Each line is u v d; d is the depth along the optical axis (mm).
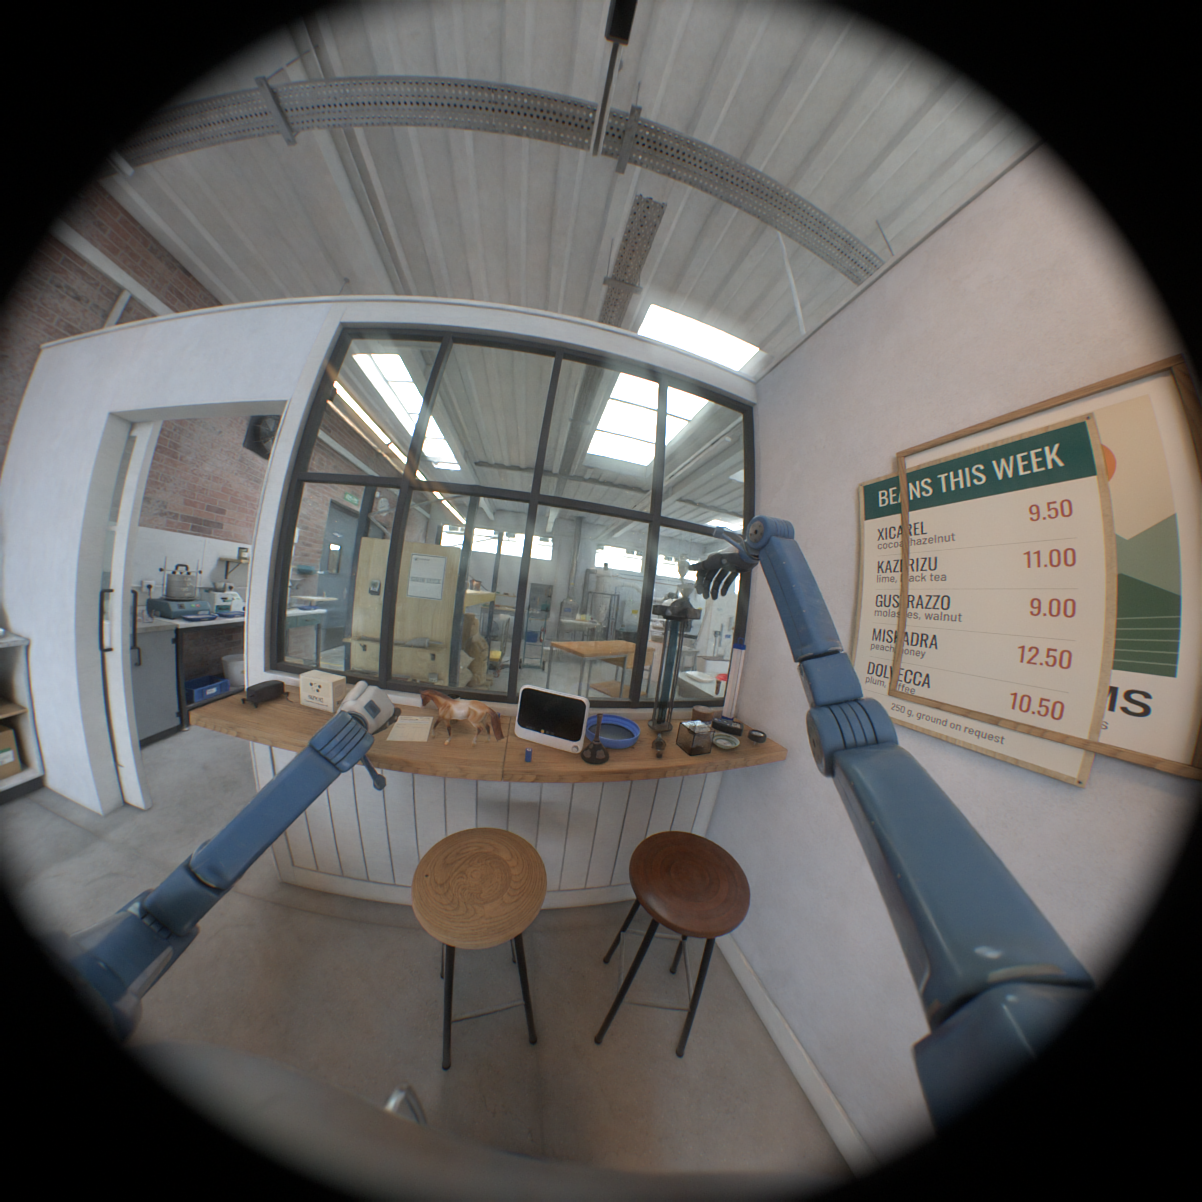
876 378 544
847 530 676
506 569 7827
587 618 6327
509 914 425
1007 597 298
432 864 508
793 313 1380
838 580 700
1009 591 295
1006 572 301
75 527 477
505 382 2639
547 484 5596
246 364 654
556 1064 371
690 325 1920
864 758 246
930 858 120
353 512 4180
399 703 809
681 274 1319
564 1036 447
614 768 642
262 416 1967
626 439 4023
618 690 2894
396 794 810
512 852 595
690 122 534
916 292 381
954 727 356
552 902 914
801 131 455
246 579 2180
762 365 1965
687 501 5440
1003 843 222
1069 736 179
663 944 768
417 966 581
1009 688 278
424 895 426
